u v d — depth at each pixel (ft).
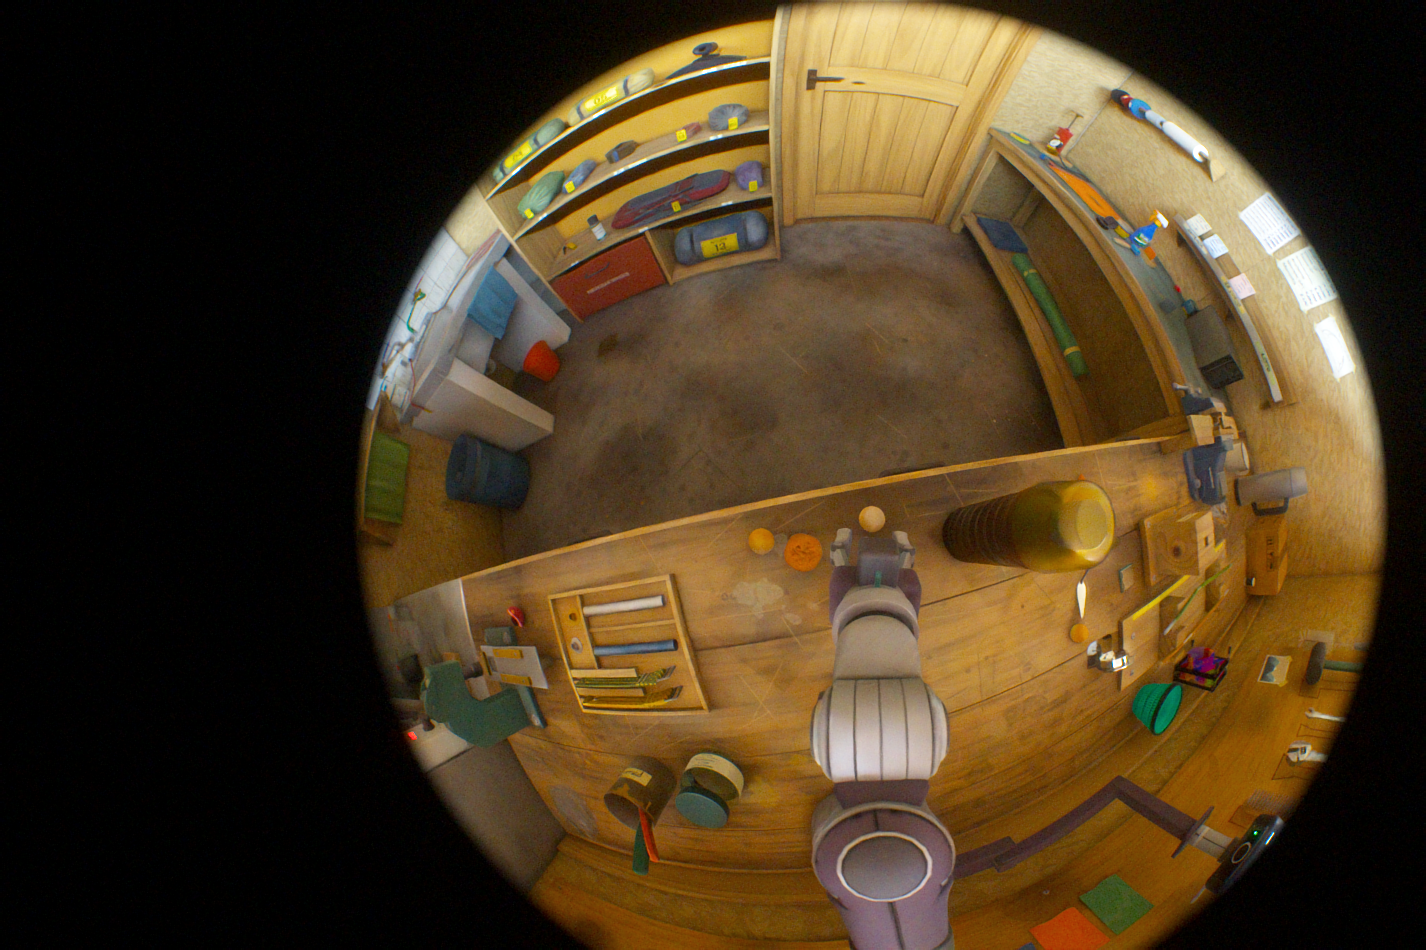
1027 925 0.364
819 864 0.178
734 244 3.750
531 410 2.854
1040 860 0.777
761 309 4.192
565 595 0.906
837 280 4.428
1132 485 1.427
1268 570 1.431
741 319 4.131
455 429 1.618
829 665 1.115
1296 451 1.203
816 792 1.044
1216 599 1.370
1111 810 0.879
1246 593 1.764
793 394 4.155
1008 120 1.941
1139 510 1.423
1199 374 2.016
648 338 3.871
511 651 0.708
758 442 4.031
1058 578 1.292
